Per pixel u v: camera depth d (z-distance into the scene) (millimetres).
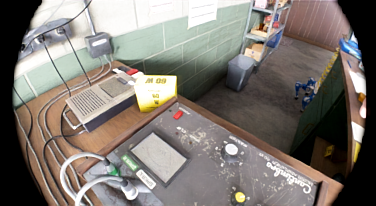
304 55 3173
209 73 1915
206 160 306
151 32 967
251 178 279
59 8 532
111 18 732
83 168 274
